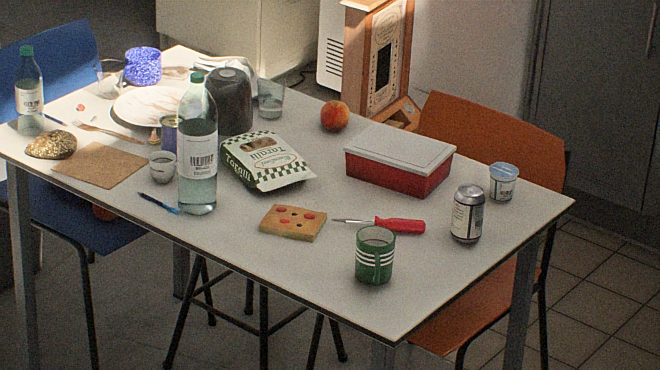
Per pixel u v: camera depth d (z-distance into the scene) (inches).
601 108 168.73
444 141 139.68
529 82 175.84
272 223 119.35
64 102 138.24
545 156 132.70
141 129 134.24
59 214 141.91
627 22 162.32
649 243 174.81
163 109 137.51
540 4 170.80
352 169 127.80
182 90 139.59
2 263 158.99
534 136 133.13
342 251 117.67
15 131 132.76
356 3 163.47
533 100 174.29
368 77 169.32
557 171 131.95
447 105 138.27
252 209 122.73
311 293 112.23
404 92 179.28
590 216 178.72
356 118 138.18
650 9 159.92
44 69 147.41
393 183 126.19
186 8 210.08
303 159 130.71
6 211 144.22
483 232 121.25
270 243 118.21
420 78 182.81
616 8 162.51
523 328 132.41
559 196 127.07
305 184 126.82
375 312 110.42
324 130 135.75
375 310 110.65
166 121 128.35
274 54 208.13
